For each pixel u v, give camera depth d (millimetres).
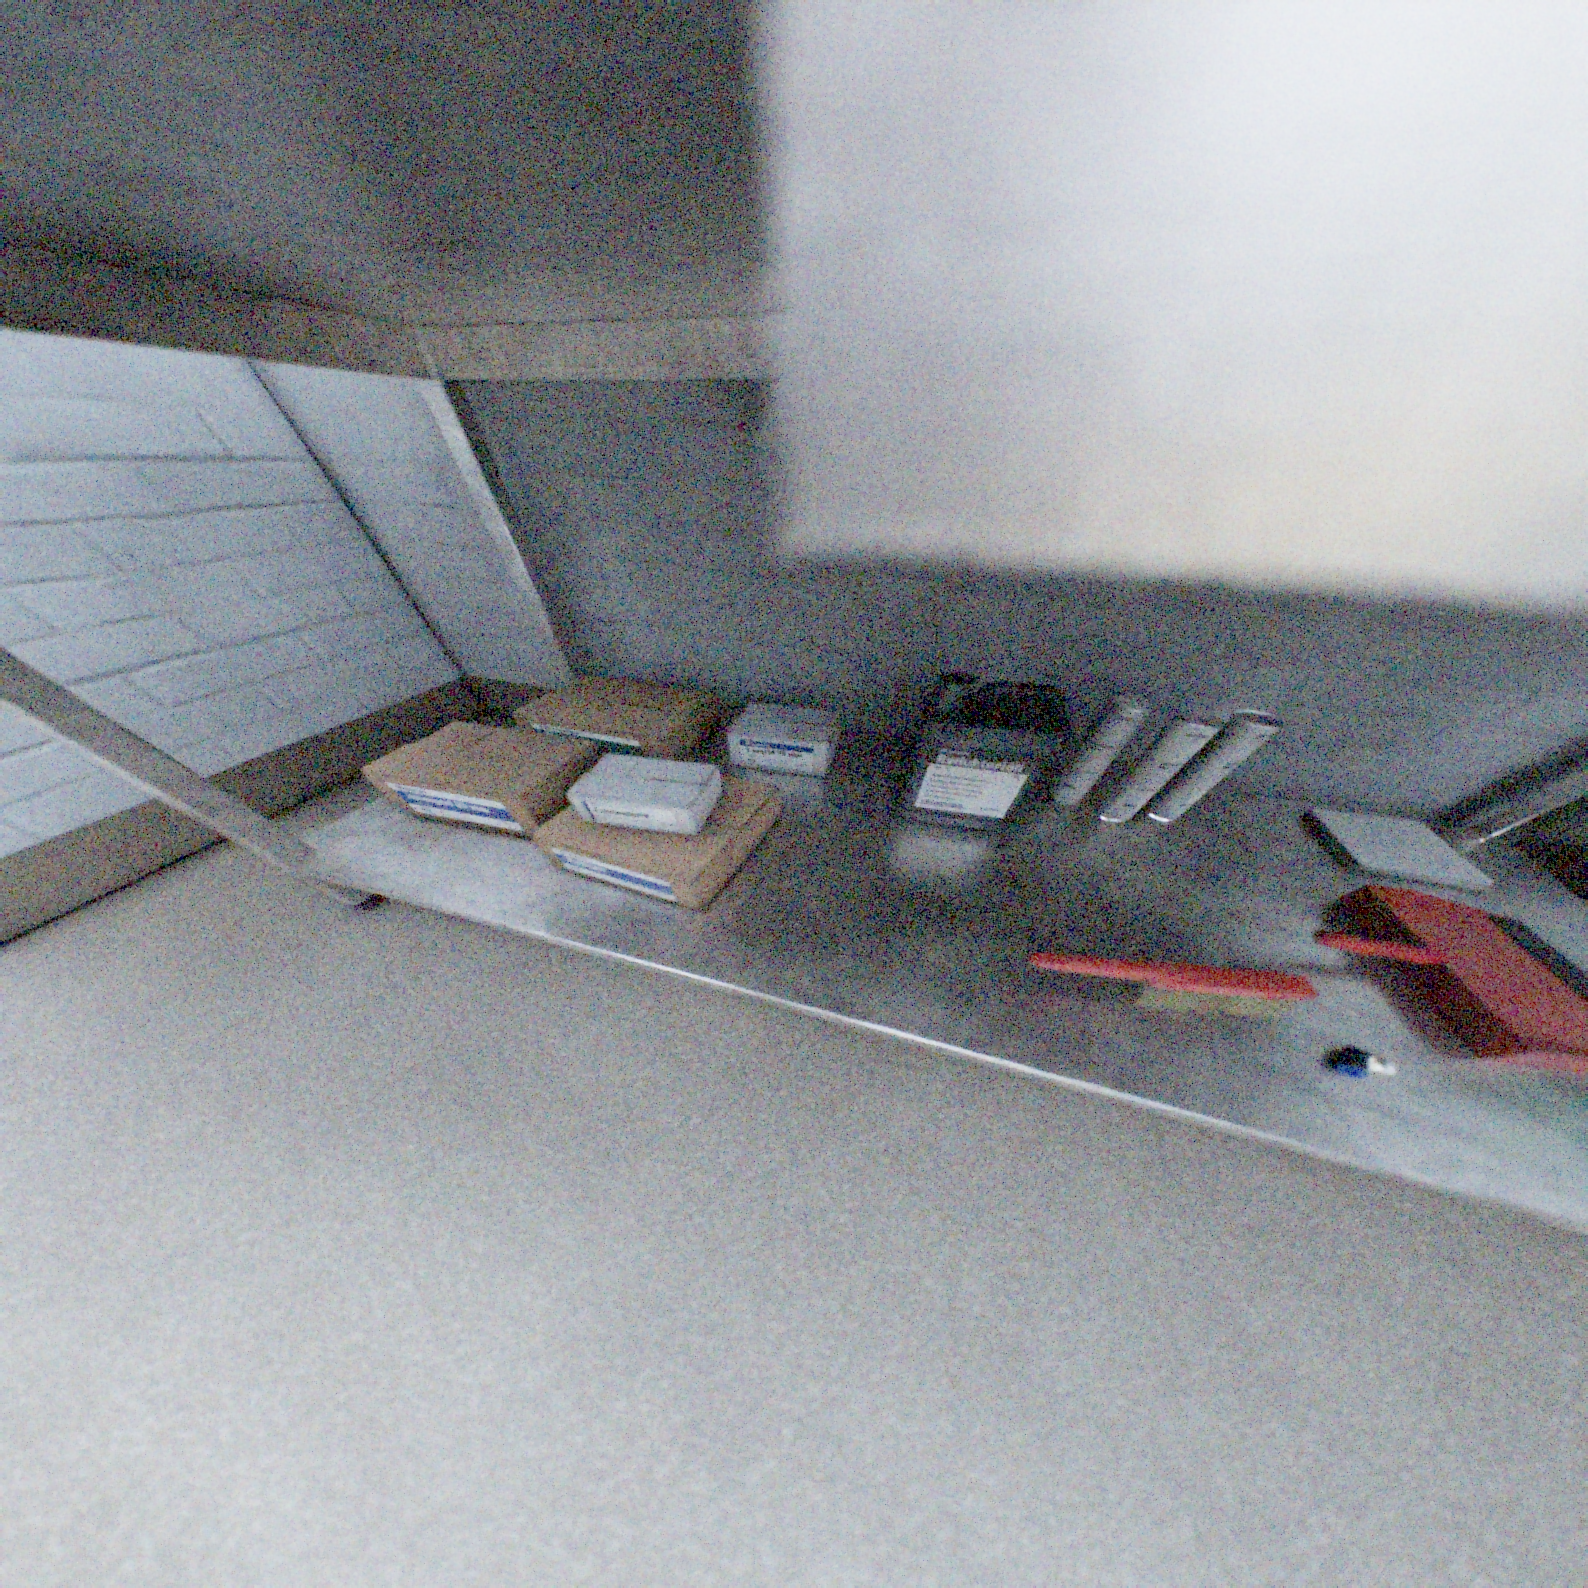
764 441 649
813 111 69
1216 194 66
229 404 743
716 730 977
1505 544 85
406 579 1033
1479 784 751
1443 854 691
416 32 165
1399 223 64
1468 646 616
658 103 196
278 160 245
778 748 806
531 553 844
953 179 71
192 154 241
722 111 200
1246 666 708
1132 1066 458
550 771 663
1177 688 762
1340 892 649
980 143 68
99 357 631
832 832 726
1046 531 102
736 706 1064
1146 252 71
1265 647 681
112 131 224
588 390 659
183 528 740
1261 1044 478
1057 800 801
